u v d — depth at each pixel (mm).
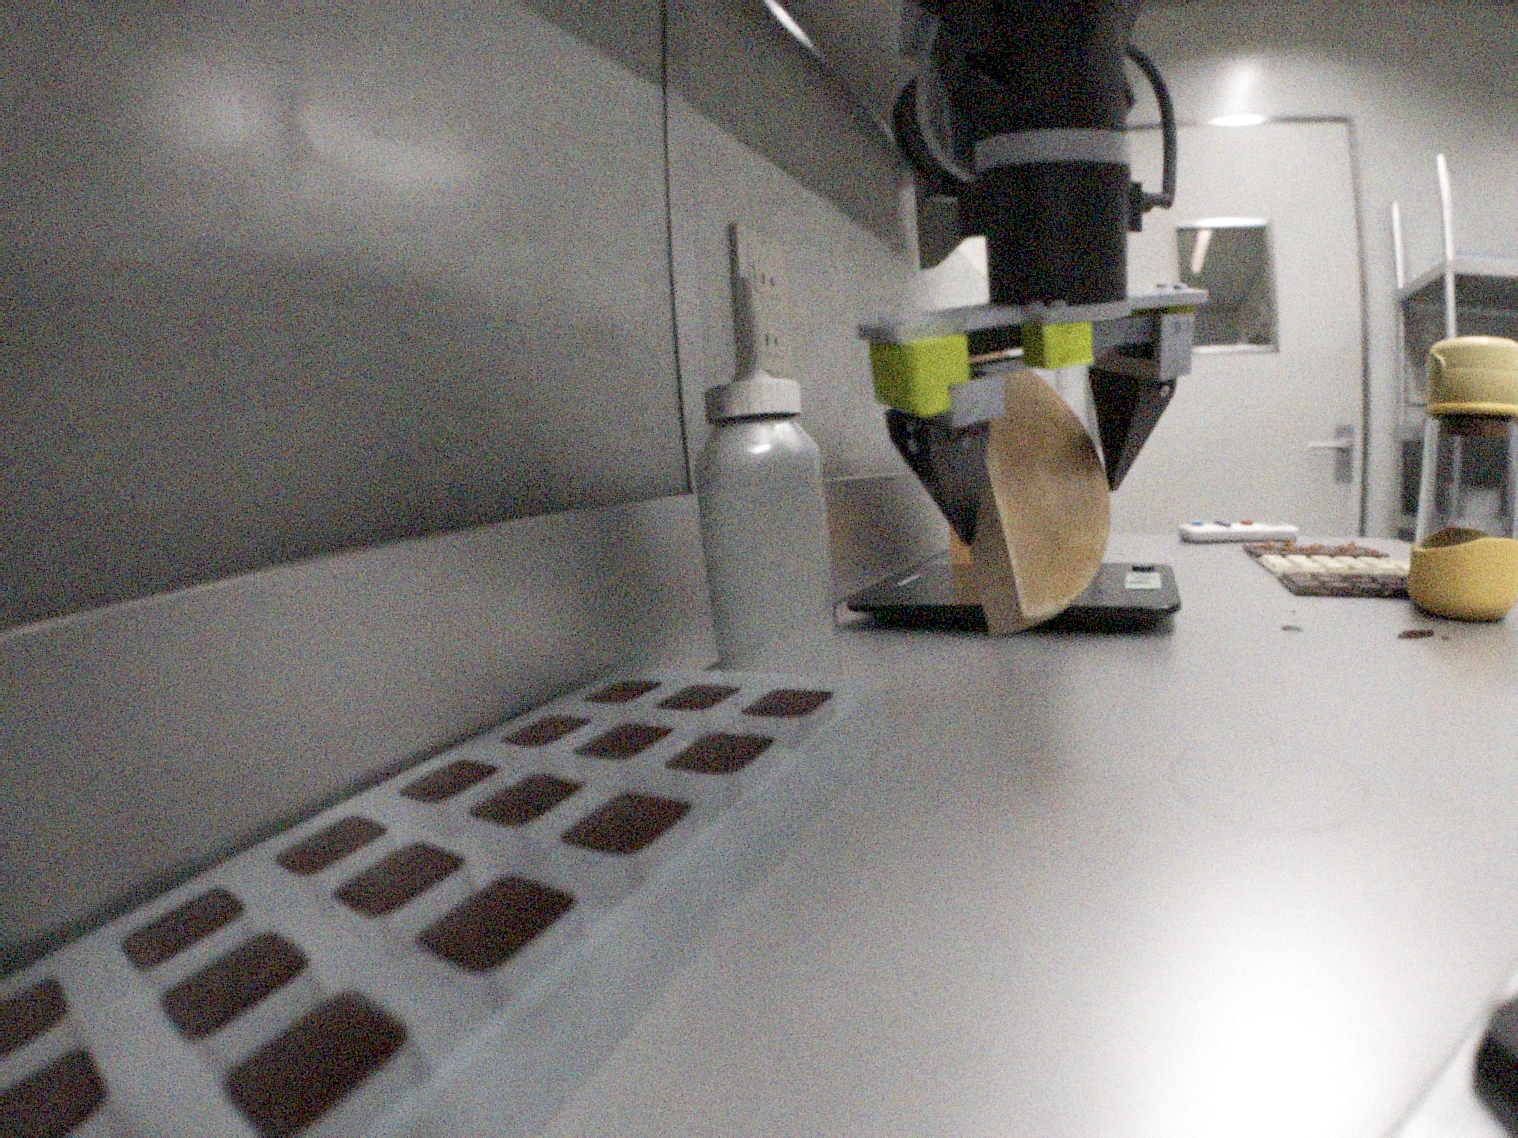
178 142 103
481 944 103
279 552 160
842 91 517
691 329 361
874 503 578
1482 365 309
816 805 203
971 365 222
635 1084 99
